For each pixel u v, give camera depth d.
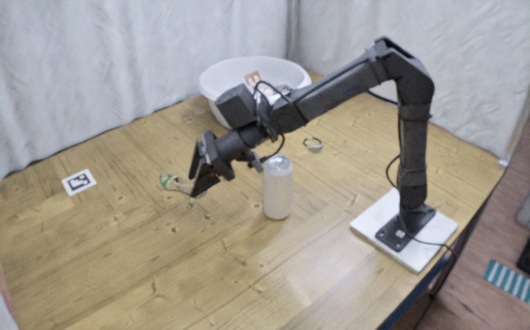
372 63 0.606
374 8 1.251
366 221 0.871
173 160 1.098
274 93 1.272
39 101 1.023
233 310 0.704
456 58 1.091
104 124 1.229
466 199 0.947
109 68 1.134
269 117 0.727
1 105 0.939
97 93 1.155
